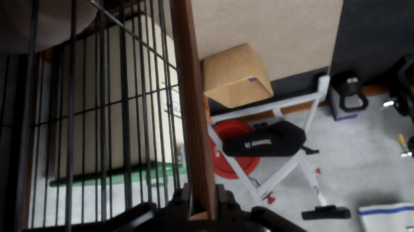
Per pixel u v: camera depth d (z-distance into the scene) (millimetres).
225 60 1135
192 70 552
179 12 602
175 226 86
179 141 816
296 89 1776
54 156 856
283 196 1950
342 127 1907
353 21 1051
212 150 1912
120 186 1121
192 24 611
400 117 1786
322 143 1933
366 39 1212
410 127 1752
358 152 1832
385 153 1771
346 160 1849
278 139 1684
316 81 1674
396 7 995
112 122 744
